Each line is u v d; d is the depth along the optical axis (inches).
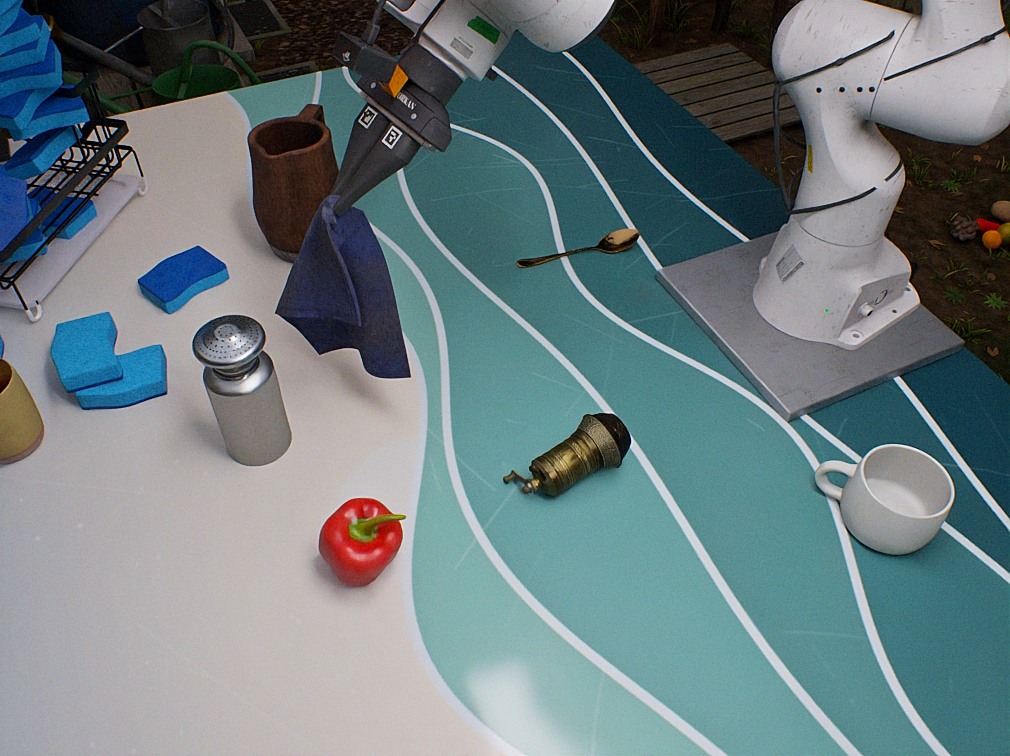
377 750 29.40
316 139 45.18
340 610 32.97
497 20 30.29
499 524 35.76
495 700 30.67
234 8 145.17
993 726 30.20
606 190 52.20
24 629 32.15
